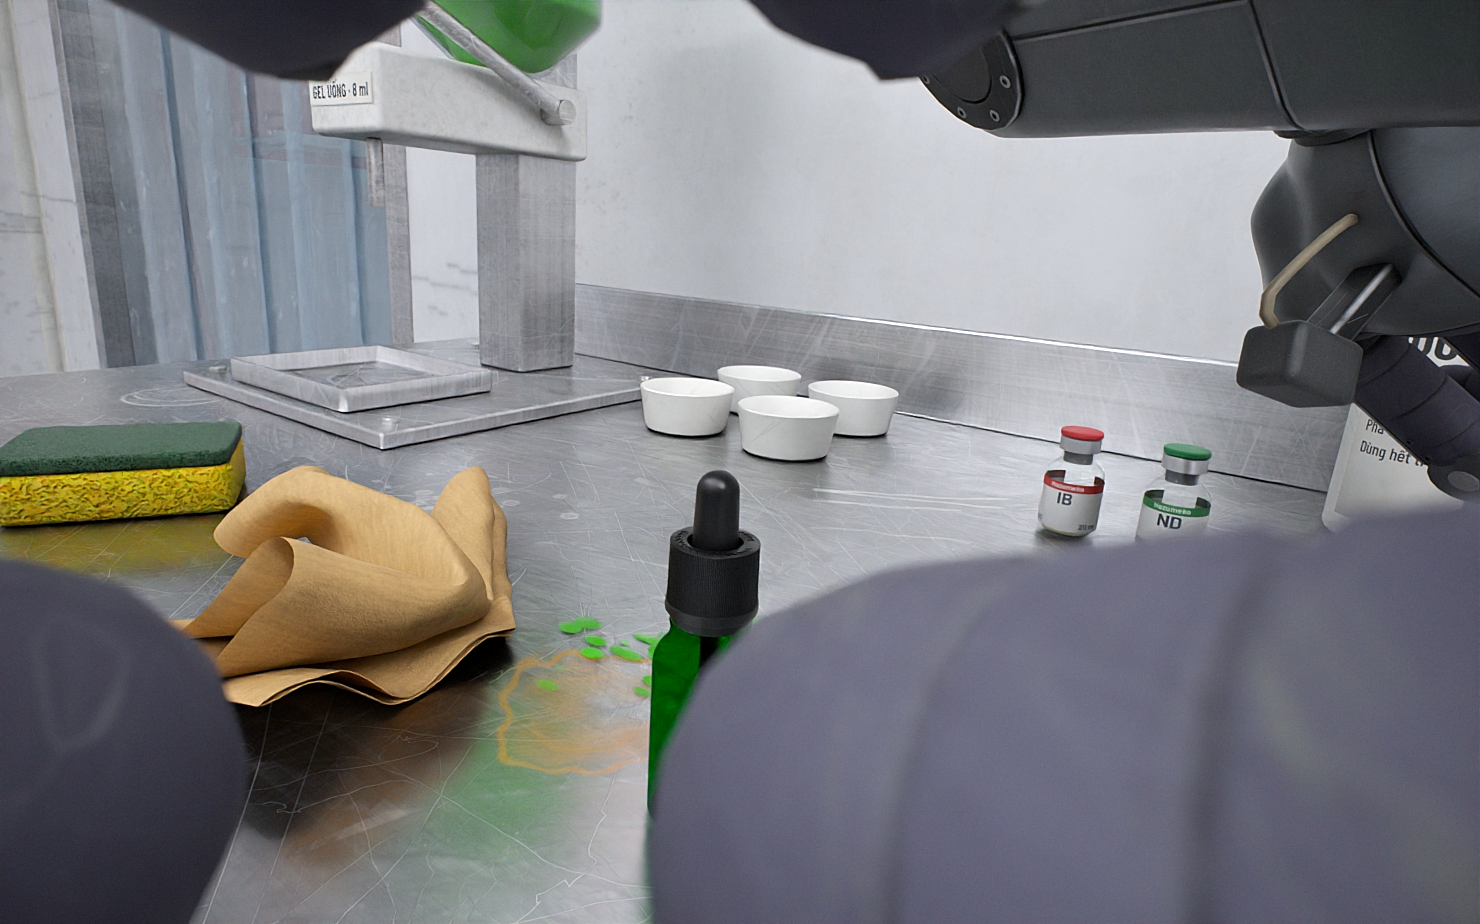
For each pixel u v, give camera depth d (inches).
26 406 22.94
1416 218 8.67
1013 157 28.24
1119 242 26.84
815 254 33.26
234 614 9.81
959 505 19.25
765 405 23.99
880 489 20.11
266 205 98.61
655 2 35.46
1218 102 6.24
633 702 10.53
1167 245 26.07
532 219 28.62
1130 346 27.21
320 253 105.04
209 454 15.62
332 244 106.07
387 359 29.19
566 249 30.17
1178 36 6.11
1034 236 28.31
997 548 16.66
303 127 100.13
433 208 46.54
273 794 8.51
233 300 97.71
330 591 9.11
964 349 27.17
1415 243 8.77
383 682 10.52
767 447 21.97
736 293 35.80
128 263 78.03
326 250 105.59
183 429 16.92
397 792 8.65
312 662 9.99
